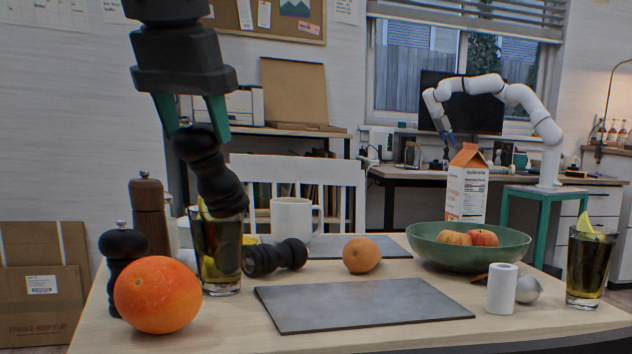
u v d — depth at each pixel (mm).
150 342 719
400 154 3379
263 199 3173
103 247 751
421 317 863
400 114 3571
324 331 795
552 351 426
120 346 701
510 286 904
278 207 1155
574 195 3077
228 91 675
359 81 3306
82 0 2193
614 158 3754
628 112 4100
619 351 460
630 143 3692
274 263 1012
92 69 2282
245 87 2862
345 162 1757
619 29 3840
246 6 2948
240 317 824
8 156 2274
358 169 1770
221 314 830
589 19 3730
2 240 2314
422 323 857
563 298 1033
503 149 3608
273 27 3030
